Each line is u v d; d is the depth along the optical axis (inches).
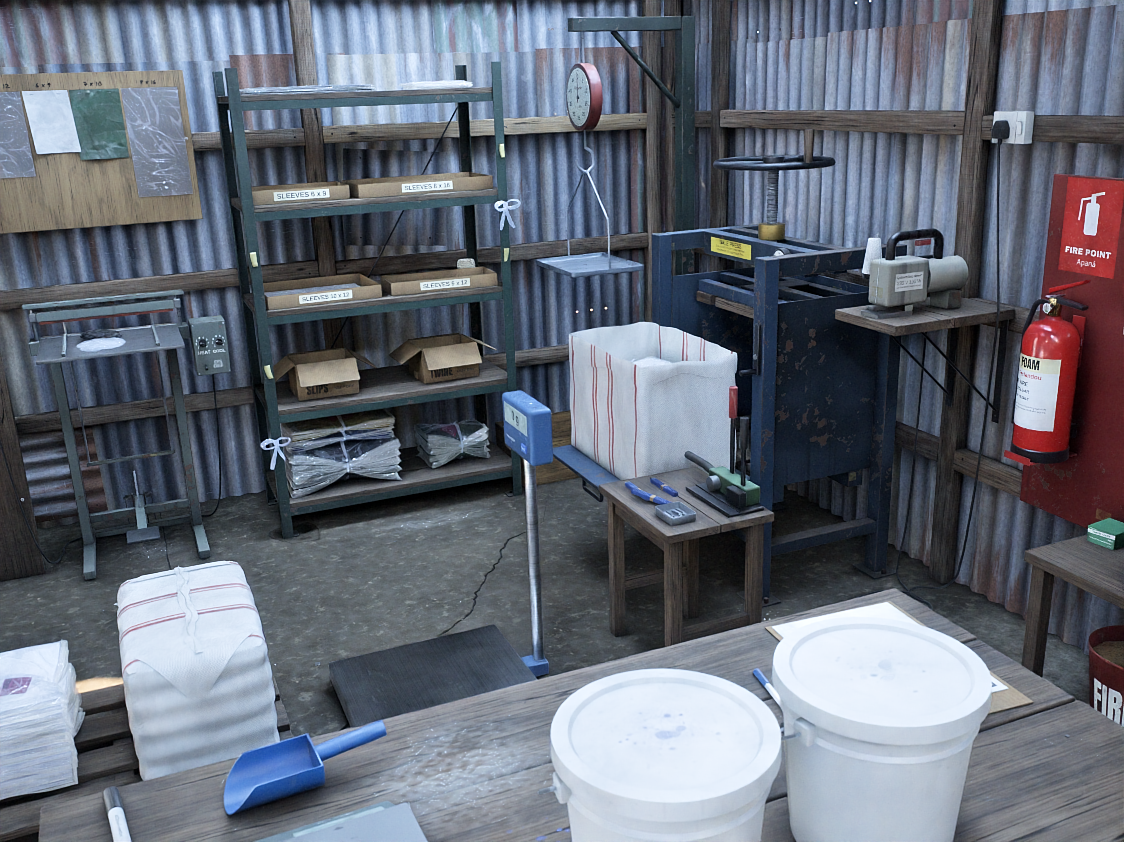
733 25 171.59
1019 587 132.25
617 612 129.88
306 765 52.42
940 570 141.51
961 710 41.21
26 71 152.61
